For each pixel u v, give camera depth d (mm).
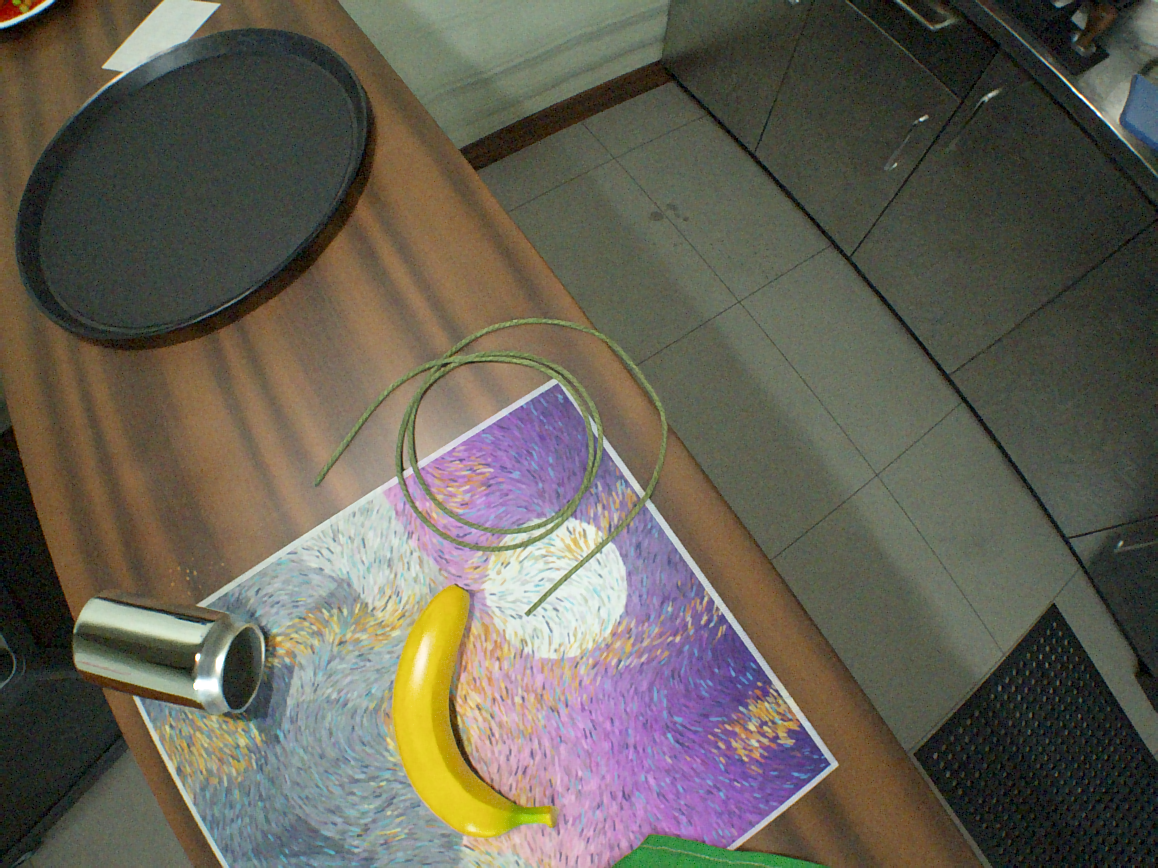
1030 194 1045
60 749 940
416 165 507
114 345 446
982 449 1589
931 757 1327
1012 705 1379
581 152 1823
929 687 1391
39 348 442
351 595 396
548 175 1790
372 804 356
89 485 411
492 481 423
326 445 430
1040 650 1412
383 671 382
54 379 435
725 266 1720
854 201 1490
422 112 526
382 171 504
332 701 374
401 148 512
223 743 360
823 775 372
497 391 447
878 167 1356
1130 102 829
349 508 413
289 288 466
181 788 348
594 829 358
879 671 1401
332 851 344
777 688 389
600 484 426
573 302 472
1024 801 1294
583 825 359
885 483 1547
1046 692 1378
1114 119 817
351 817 352
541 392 445
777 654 400
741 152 1854
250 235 475
